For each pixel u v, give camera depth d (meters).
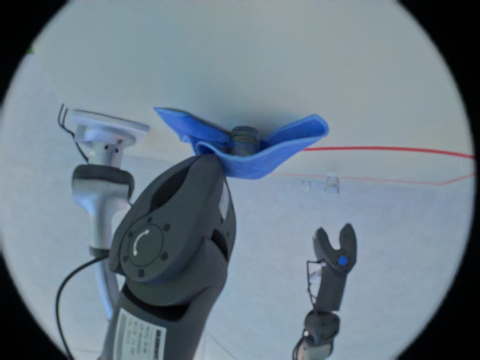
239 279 1.149
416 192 0.320
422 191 0.285
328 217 0.722
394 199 0.431
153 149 0.381
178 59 0.065
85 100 0.089
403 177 0.200
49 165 0.419
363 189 0.584
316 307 0.181
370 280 0.422
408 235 0.319
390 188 0.457
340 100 0.077
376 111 0.068
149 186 0.102
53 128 0.406
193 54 0.061
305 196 0.855
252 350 0.801
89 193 0.150
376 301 0.328
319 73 0.061
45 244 0.330
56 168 0.470
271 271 0.936
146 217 0.078
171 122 0.158
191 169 0.111
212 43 0.053
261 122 0.149
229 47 0.056
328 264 0.226
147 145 0.331
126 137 0.184
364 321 0.313
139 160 0.943
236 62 0.067
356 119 0.092
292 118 0.126
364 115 0.081
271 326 0.783
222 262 0.094
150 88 0.094
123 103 0.114
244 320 0.995
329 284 0.197
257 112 0.128
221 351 1.083
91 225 0.147
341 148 0.169
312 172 0.424
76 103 0.088
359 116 0.085
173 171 0.114
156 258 0.057
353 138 0.128
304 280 0.736
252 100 0.109
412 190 0.343
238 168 0.138
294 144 0.123
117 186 0.187
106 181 0.175
